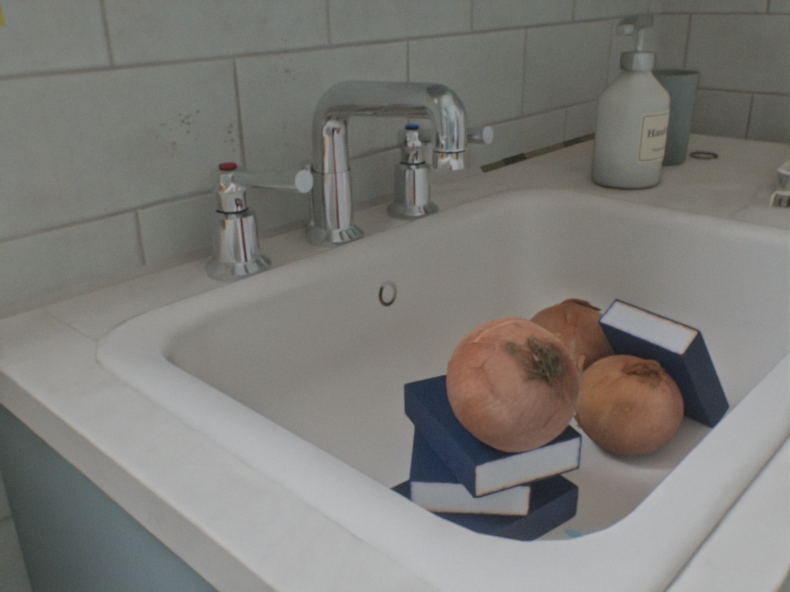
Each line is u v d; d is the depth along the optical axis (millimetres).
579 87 962
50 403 393
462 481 434
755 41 1002
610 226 698
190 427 369
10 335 472
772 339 613
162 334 458
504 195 729
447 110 503
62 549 475
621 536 281
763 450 333
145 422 374
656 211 670
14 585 557
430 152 779
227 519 305
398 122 733
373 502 301
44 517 483
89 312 503
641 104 727
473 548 276
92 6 493
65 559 477
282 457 331
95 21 497
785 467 330
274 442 342
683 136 843
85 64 499
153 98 539
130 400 394
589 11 934
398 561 279
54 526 473
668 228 660
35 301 513
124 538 387
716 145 953
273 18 597
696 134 1022
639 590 258
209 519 305
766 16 985
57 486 443
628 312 551
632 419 502
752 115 1032
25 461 475
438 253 654
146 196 555
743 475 316
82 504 420
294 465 326
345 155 604
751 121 1035
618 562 268
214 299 502
